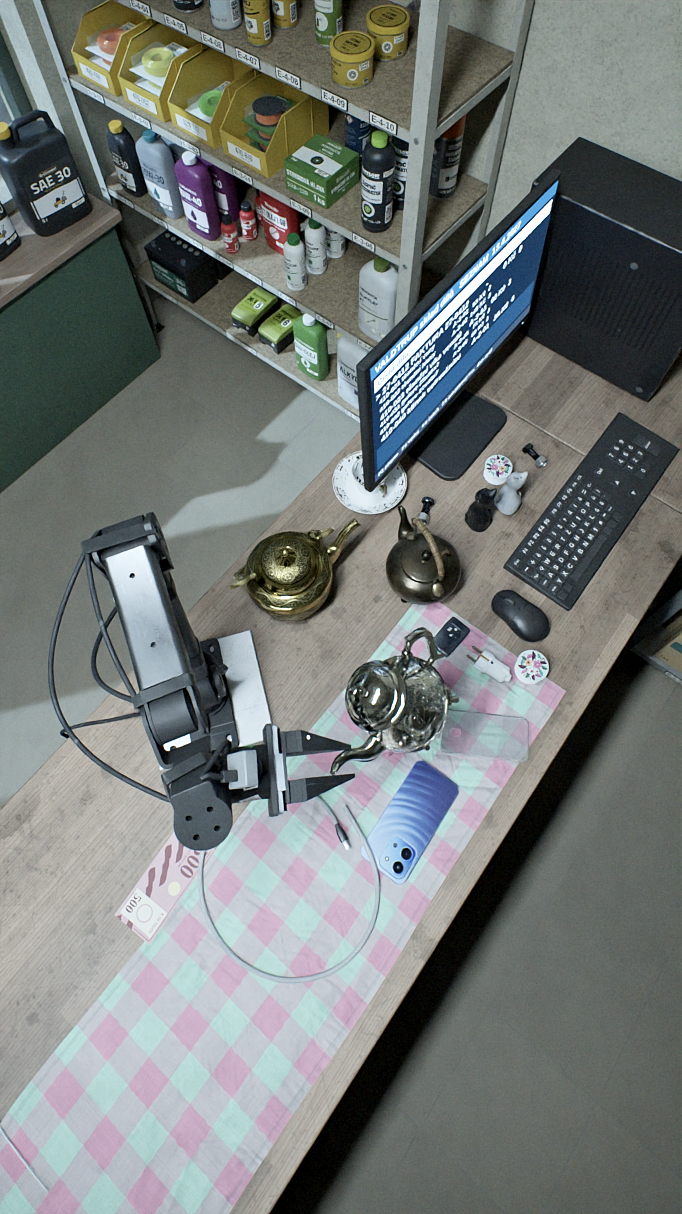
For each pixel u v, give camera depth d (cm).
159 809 109.1
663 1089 165.1
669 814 193.2
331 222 161.8
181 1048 94.9
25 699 208.5
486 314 121.7
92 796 110.0
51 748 201.8
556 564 126.4
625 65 130.2
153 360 267.5
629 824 192.1
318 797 109.1
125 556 83.5
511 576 127.5
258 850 106.3
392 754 112.8
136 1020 96.3
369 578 127.3
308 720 115.4
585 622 123.3
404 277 158.6
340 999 97.4
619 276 126.8
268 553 113.6
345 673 119.1
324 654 120.7
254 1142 90.3
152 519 89.0
